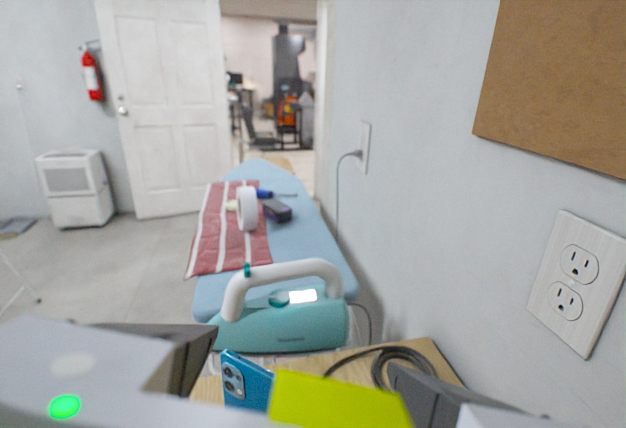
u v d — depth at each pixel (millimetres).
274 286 675
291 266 522
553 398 330
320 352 541
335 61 983
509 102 352
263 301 544
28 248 2459
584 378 297
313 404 60
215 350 537
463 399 101
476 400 107
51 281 2109
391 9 620
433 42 495
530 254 348
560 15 291
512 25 343
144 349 83
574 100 284
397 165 627
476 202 422
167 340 96
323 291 573
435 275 523
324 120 1149
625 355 261
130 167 2752
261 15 8066
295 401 60
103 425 58
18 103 2500
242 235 868
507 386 390
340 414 59
